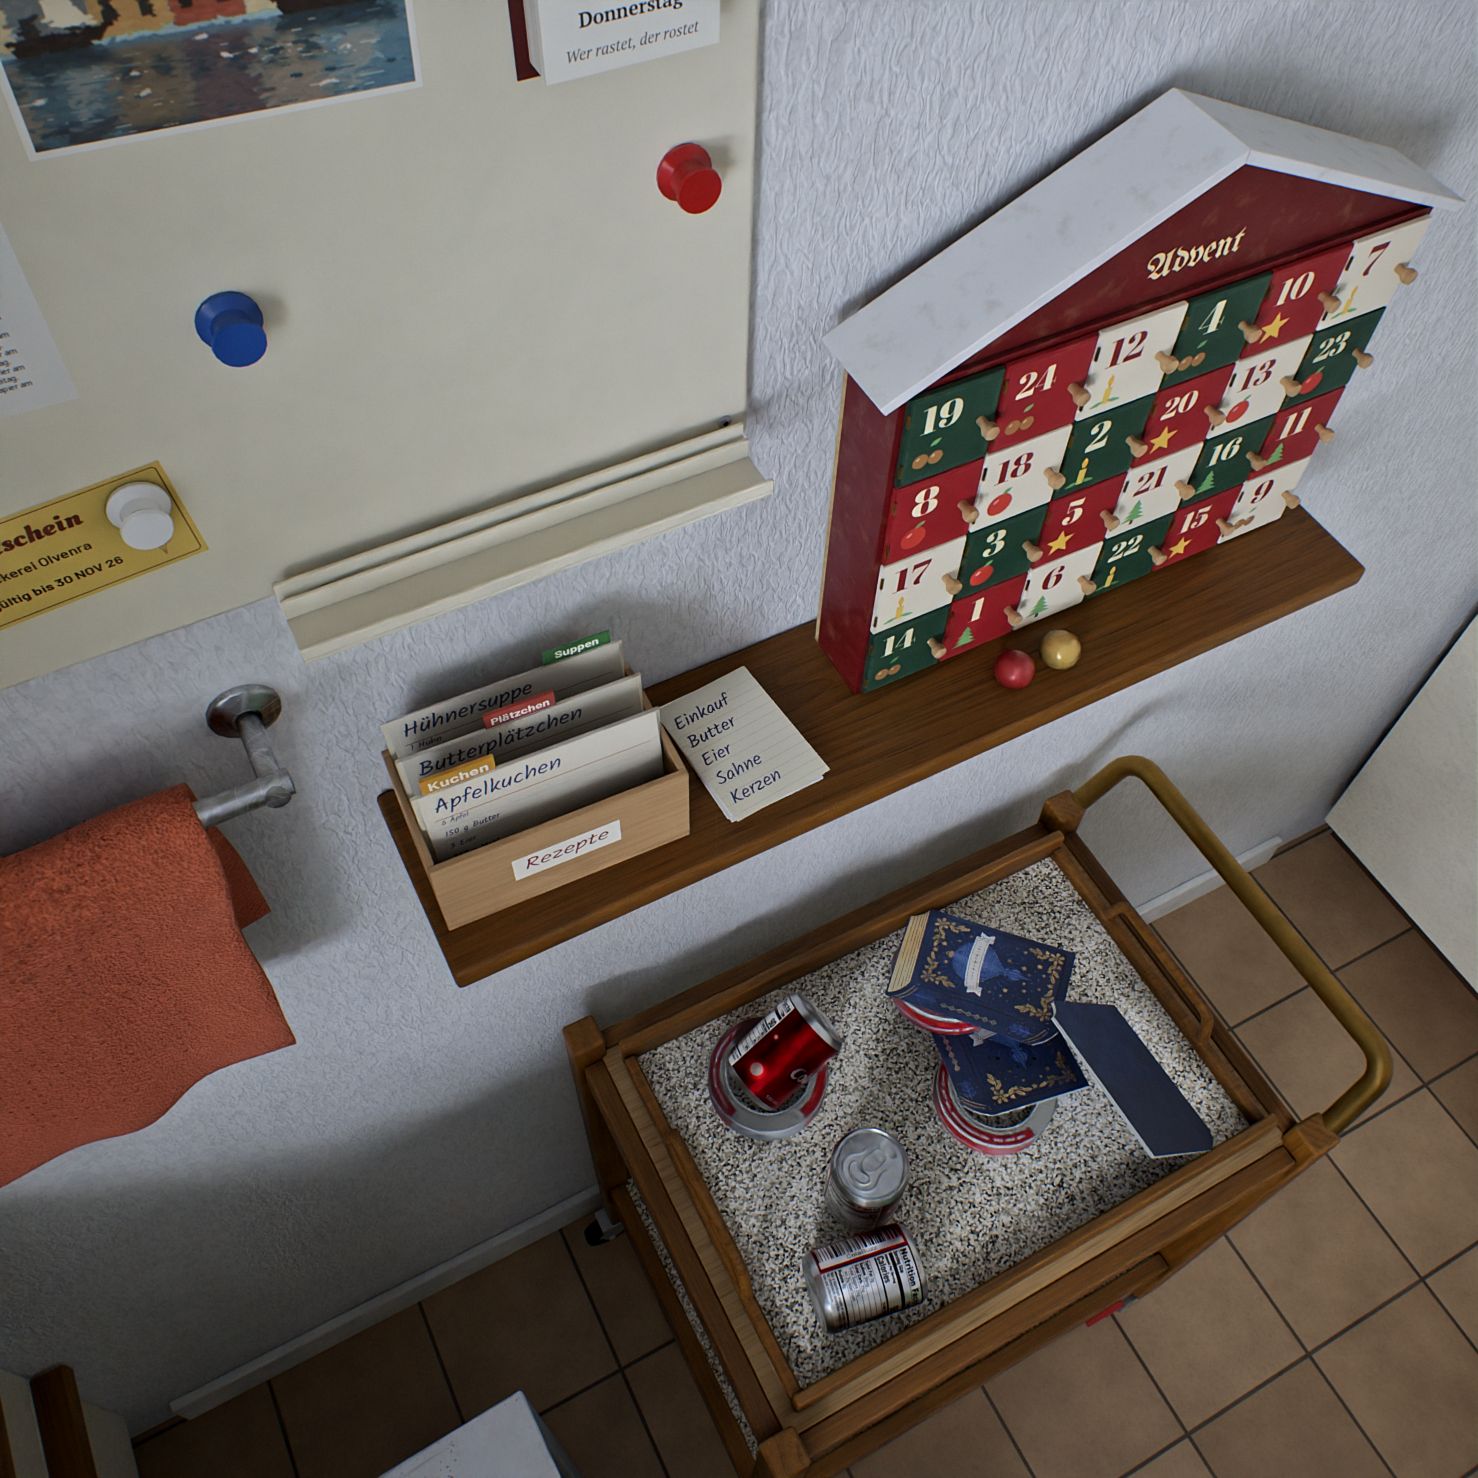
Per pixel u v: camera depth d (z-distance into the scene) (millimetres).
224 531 653
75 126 482
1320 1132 1210
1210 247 761
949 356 708
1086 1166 1215
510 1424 963
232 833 852
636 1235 1571
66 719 712
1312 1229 1838
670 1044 1270
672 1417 1685
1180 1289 1789
